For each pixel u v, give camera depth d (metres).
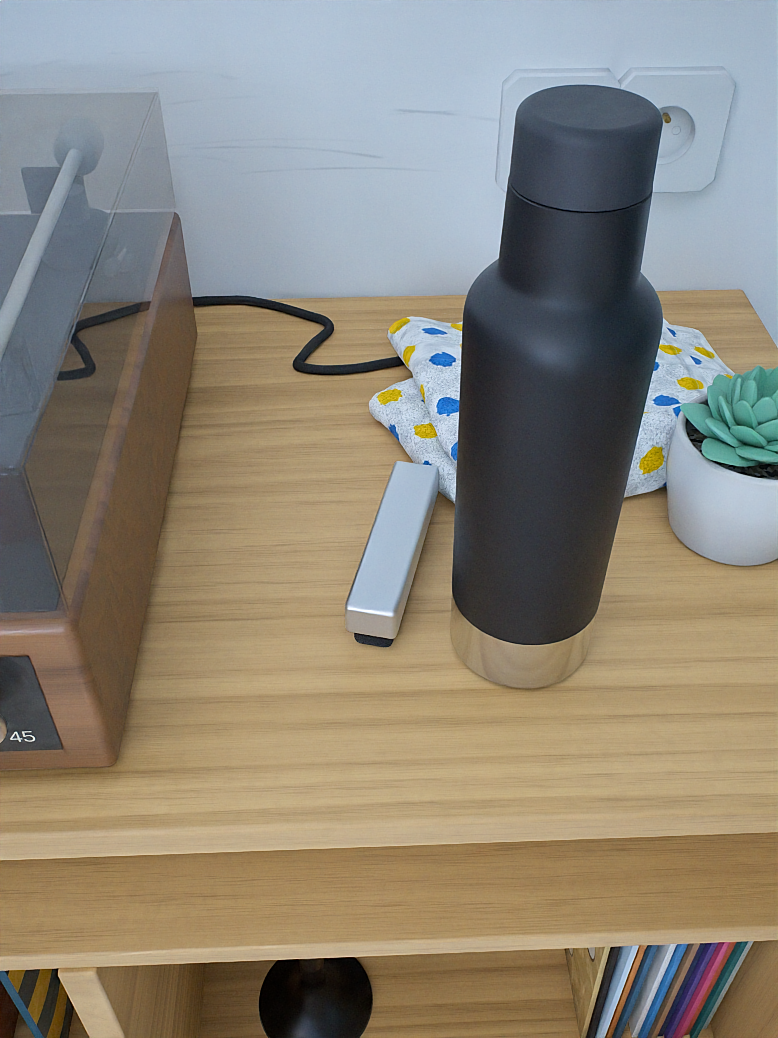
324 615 0.514
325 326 0.713
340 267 0.743
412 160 0.690
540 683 0.473
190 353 0.650
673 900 0.526
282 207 0.709
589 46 0.644
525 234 0.339
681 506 0.532
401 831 0.430
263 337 0.711
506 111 0.659
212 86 0.652
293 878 0.535
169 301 0.580
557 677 0.474
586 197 0.322
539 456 0.378
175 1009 0.721
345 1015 0.818
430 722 0.464
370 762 0.448
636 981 0.739
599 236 0.330
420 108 0.667
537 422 0.368
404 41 0.638
